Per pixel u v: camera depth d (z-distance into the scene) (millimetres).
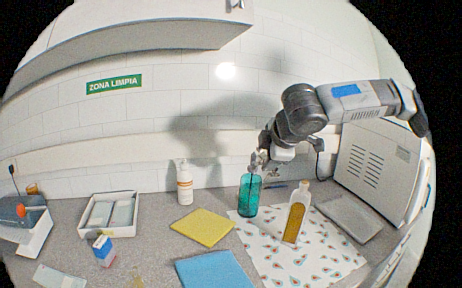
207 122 728
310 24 614
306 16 591
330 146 852
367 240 480
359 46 688
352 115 257
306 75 722
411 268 301
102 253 395
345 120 275
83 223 541
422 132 178
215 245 528
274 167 475
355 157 751
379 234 502
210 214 650
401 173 475
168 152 697
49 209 614
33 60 229
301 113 271
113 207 674
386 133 537
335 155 940
